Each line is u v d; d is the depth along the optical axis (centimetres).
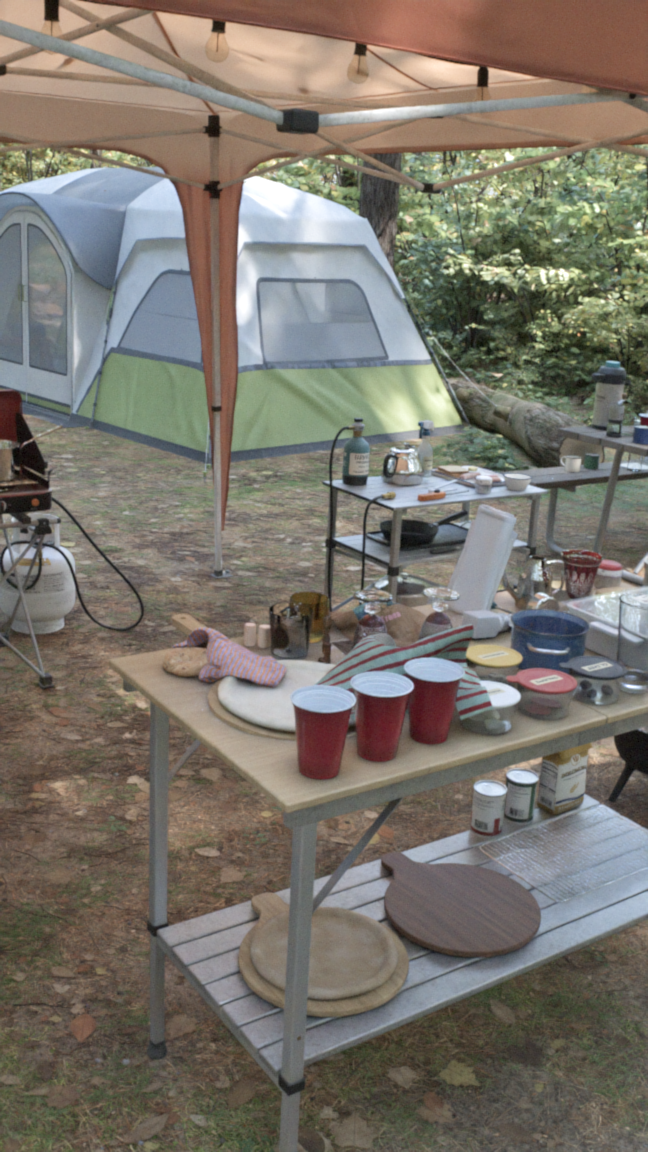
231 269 498.1
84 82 430.9
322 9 168.4
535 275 1285.6
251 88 424.5
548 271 1303.4
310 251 915.7
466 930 219.9
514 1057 233.0
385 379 948.5
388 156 1409.9
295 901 170.8
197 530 627.3
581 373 1203.2
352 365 926.6
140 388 888.6
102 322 945.6
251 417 838.6
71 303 926.9
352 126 410.6
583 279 1324.4
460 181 361.1
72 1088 217.5
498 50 189.9
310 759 163.6
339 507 698.6
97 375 930.9
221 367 518.2
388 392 946.9
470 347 1482.9
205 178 492.4
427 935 217.6
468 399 1038.9
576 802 273.6
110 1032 233.9
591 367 1276.5
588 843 258.5
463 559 240.3
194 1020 239.0
